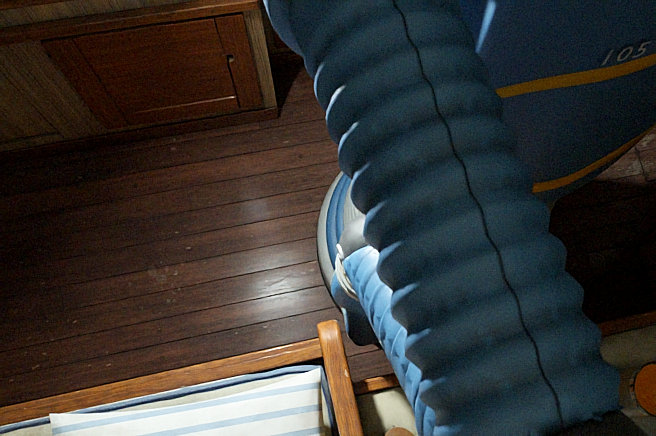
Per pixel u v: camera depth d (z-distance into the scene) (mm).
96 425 802
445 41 344
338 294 788
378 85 336
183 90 1560
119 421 805
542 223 333
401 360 476
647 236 1783
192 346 1640
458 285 304
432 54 334
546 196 904
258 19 1384
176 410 822
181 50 1406
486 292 300
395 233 327
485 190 318
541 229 327
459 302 304
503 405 287
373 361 1688
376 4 345
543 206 333
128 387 1026
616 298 1817
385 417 817
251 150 1789
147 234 1696
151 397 898
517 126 731
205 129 1779
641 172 1926
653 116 867
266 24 1662
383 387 823
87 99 1486
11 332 1593
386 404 821
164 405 887
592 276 1824
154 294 1660
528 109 700
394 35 339
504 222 312
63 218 1678
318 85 368
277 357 1066
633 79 706
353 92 341
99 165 1725
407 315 327
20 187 1684
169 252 1692
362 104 342
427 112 328
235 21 1346
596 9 543
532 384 289
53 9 1202
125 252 1677
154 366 1617
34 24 1220
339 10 349
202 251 1703
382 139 333
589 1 526
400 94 328
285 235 1742
